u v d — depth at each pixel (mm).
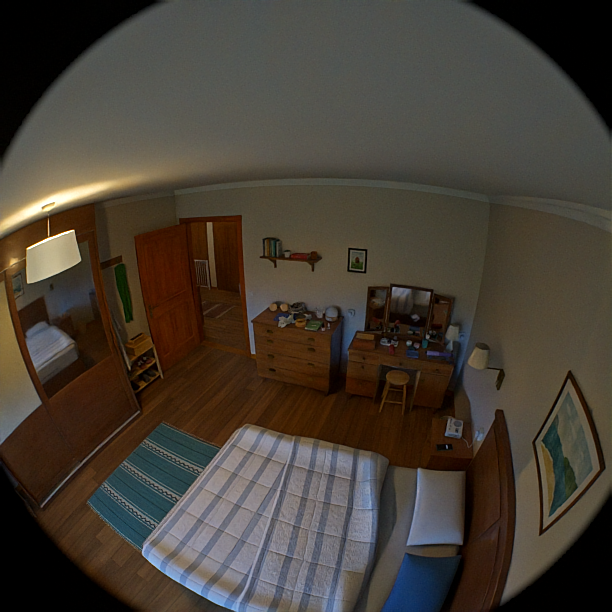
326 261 3436
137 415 2946
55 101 91
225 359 4334
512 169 648
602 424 454
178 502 1515
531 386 1250
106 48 65
